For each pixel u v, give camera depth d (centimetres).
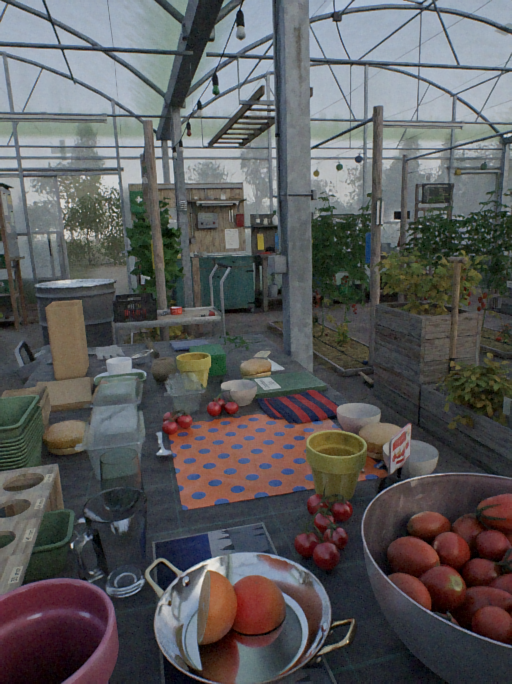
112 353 194.0
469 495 67.2
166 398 139.8
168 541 74.5
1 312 726.0
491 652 40.3
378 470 94.0
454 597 49.1
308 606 59.2
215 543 73.7
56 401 135.1
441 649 43.4
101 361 183.6
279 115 188.9
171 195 740.8
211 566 64.4
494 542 57.9
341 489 82.3
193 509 83.1
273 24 181.2
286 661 52.8
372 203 393.6
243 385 138.0
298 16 175.8
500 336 512.2
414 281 297.9
